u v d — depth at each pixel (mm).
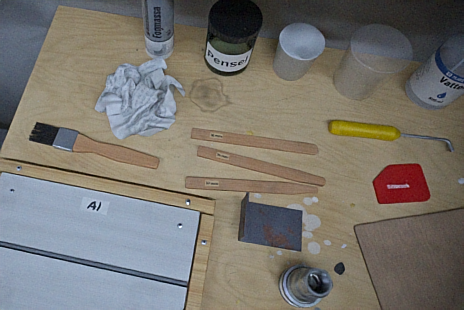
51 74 708
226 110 675
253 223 594
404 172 622
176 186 622
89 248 559
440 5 598
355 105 676
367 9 633
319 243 584
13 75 1086
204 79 700
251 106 677
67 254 556
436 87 619
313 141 650
